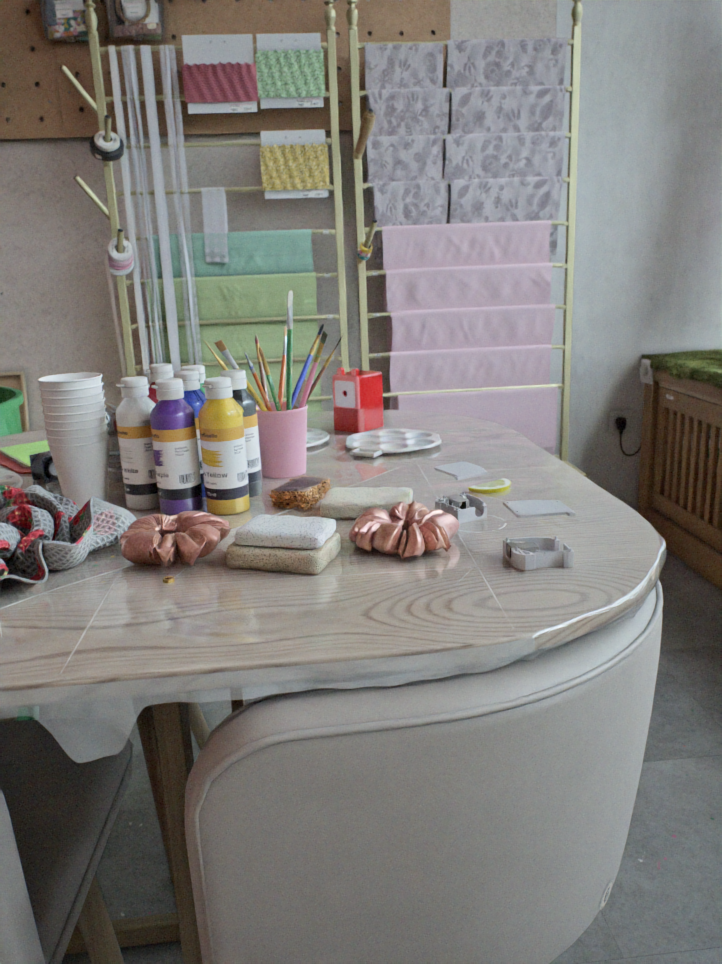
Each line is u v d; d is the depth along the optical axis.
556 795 0.658
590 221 2.877
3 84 2.586
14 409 1.757
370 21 2.606
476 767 0.615
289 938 0.644
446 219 2.715
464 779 0.614
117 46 2.555
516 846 0.654
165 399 0.951
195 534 0.820
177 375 1.014
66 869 0.813
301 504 0.979
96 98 2.494
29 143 2.638
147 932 1.269
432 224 2.711
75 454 0.989
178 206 2.598
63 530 0.831
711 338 3.034
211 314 2.713
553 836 0.672
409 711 0.603
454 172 2.670
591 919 0.777
